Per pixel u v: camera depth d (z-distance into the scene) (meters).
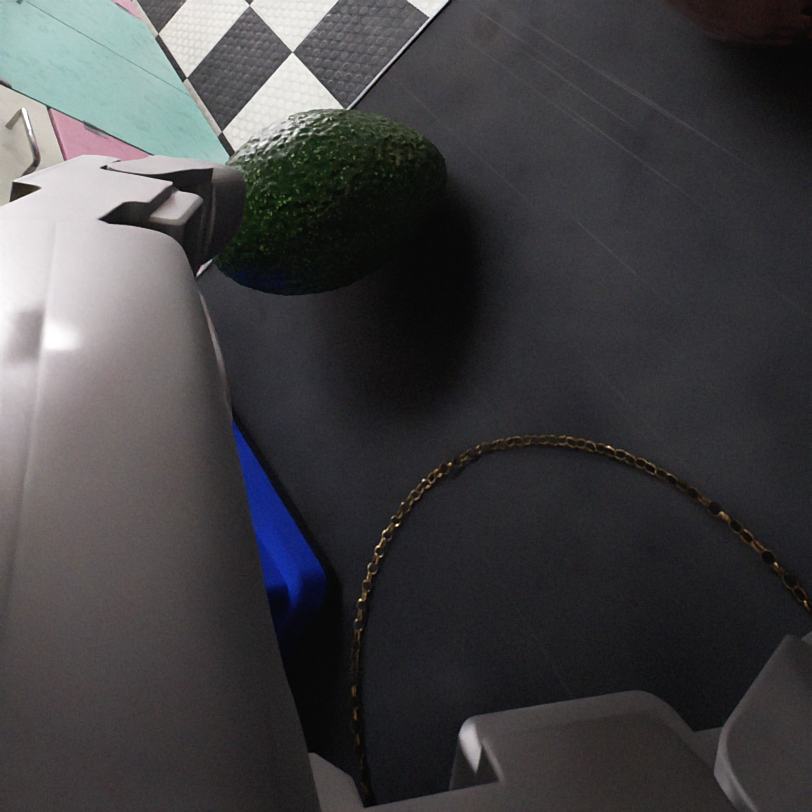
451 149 0.291
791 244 0.205
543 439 0.223
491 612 0.211
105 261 0.069
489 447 0.229
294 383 0.289
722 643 0.177
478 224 0.269
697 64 0.244
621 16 0.270
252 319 0.317
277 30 1.935
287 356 0.297
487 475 0.228
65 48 1.444
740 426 0.194
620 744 0.058
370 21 1.722
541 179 0.261
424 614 0.222
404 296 0.275
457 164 0.286
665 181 0.234
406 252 0.283
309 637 0.237
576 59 0.274
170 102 1.680
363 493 0.251
